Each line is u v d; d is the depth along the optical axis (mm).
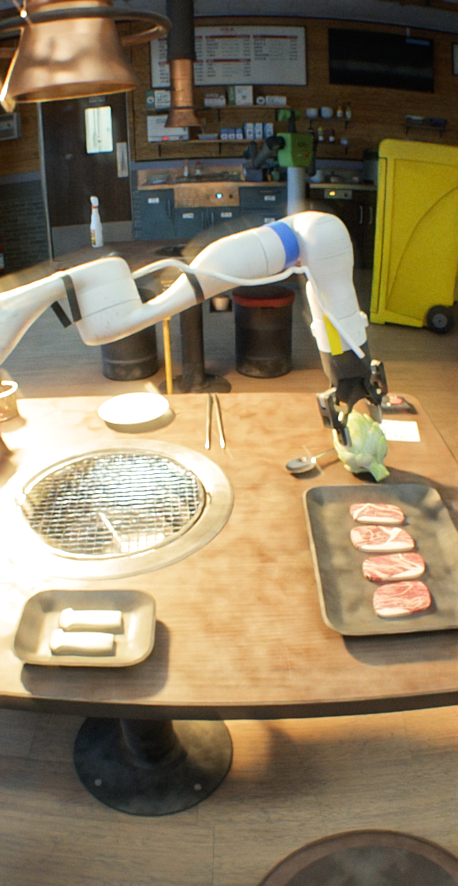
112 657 659
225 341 3766
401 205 3584
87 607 730
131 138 5607
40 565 810
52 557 826
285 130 5507
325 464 1030
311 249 785
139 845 1088
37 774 1241
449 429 2677
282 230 800
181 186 5237
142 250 2838
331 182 5305
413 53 4897
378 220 3687
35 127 5518
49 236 6202
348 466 1008
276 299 3000
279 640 686
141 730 1187
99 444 1109
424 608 707
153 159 5699
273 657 664
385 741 1304
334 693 612
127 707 613
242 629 705
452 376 3234
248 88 5088
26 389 3217
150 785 1211
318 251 785
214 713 614
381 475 955
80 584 780
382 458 963
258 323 3074
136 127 5517
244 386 3140
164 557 823
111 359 3206
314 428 1146
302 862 670
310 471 1012
